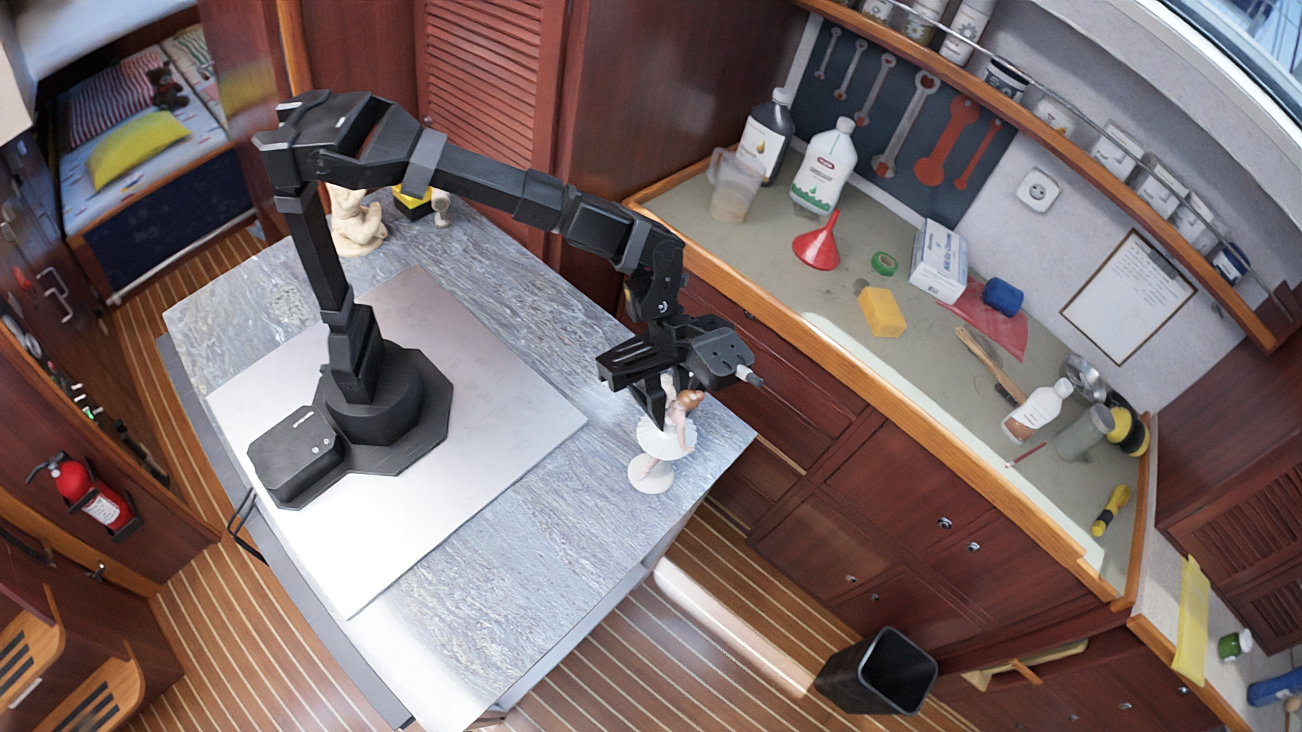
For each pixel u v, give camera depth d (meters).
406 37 0.897
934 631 1.235
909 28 0.905
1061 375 1.038
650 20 0.753
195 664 1.068
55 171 1.430
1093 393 1.042
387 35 0.860
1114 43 0.518
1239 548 0.657
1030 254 1.104
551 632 0.593
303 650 1.189
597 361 0.542
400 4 0.830
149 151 1.501
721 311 1.125
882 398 0.920
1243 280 0.717
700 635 1.435
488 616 0.590
